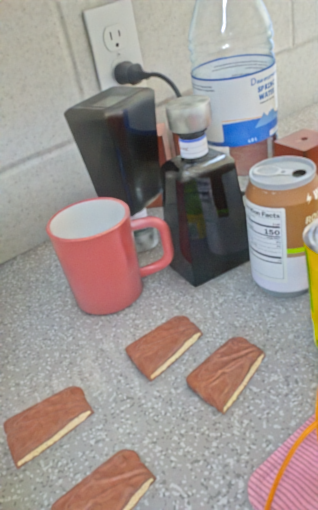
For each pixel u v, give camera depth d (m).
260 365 0.405
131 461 0.341
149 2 0.628
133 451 0.348
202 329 0.453
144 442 0.364
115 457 0.346
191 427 0.367
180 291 0.506
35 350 0.470
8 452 0.378
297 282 0.450
